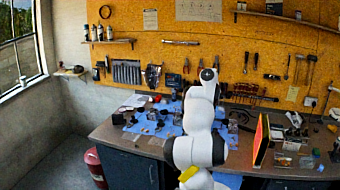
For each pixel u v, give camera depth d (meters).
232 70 1.792
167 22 1.802
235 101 1.876
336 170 1.003
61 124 2.815
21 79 2.014
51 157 2.474
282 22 1.445
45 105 2.462
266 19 1.490
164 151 0.659
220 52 1.761
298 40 1.451
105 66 2.216
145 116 1.833
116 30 2.006
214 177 1.355
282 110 1.782
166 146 0.660
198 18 1.693
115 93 2.402
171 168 1.860
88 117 2.767
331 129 1.416
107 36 2.070
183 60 1.912
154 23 1.845
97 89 2.478
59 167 2.315
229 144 1.446
